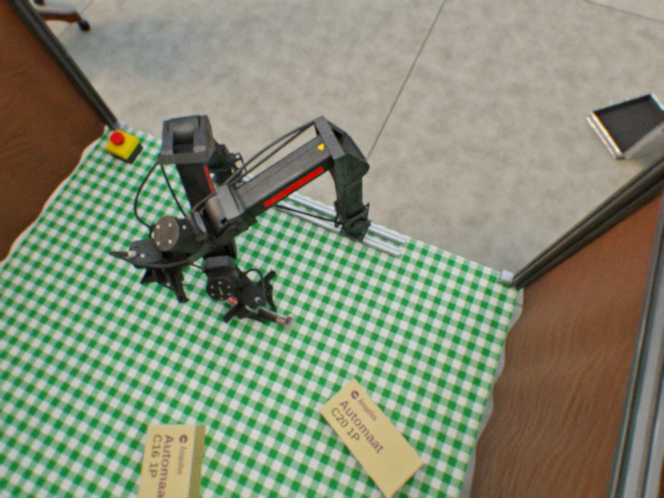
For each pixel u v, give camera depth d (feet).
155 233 2.466
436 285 3.751
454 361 3.512
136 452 3.295
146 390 3.462
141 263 2.371
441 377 3.467
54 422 3.383
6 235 3.853
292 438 3.316
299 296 3.732
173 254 2.651
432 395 3.417
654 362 1.507
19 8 3.082
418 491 3.171
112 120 4.327
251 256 3.876
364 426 3.086
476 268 3.804
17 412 3.414
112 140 4.051
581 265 2.759
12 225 3.853
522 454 2.468
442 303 3.692
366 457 3.012
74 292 3.774
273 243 3.920
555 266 3.160
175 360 3.546
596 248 2.615
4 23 3.145
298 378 3.480
